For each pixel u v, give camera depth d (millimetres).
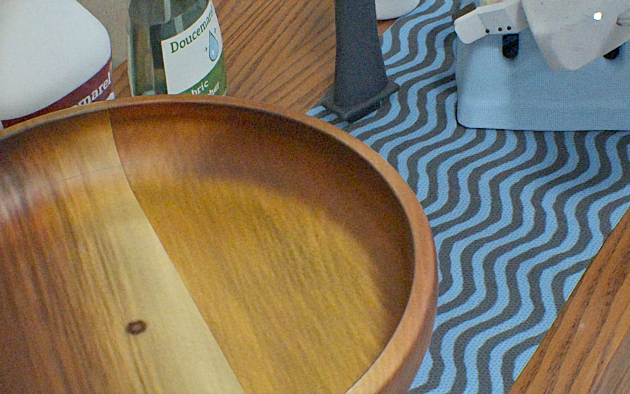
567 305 841
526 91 958
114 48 1102
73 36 824
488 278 863
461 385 797
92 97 850
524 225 897
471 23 923
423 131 983
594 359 806
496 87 959
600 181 927
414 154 963
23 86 808
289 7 1124
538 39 861
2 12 800
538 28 860
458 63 1016
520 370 802
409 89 1023
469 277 865
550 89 955
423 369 808
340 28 947
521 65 950
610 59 1034
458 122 987
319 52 1071
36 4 801
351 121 992
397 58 1055
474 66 955
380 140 979
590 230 887
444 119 992
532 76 952
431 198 925
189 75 955
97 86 850
